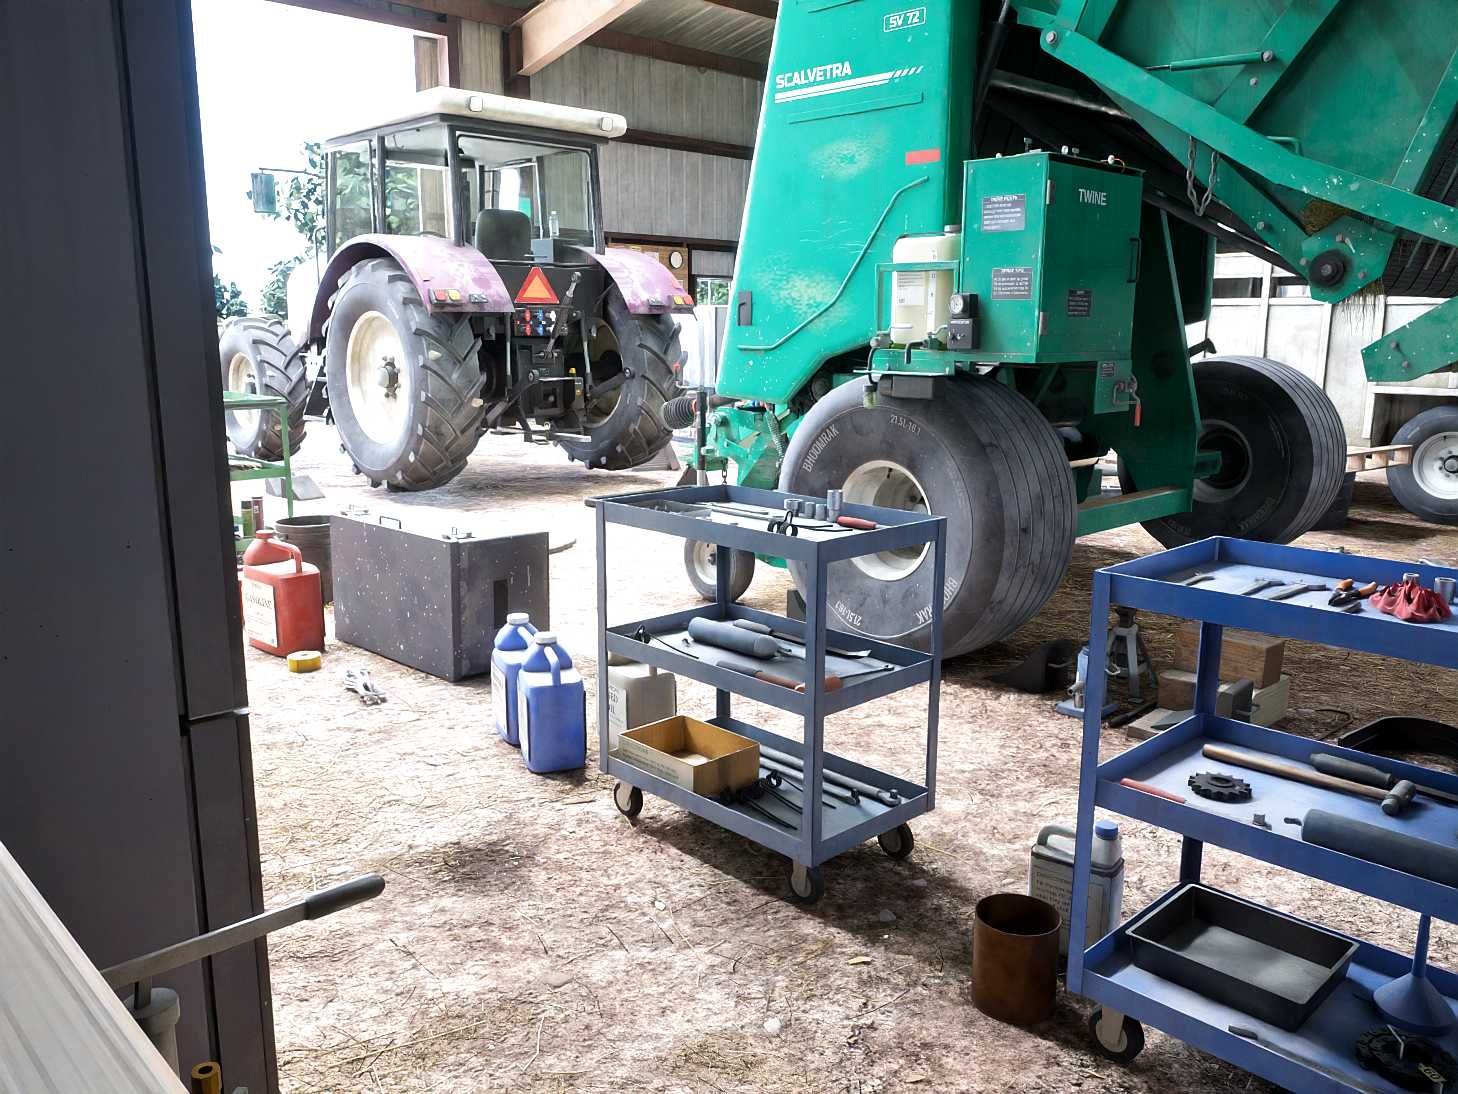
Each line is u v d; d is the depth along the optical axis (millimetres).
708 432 7177
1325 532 7161
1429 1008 1884
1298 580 1967
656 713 3353
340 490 8688
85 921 1550
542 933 2425
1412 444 7509
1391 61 3585
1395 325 7459
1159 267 5810
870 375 4048
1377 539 6937
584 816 2999
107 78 1424
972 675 4216
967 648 4163
